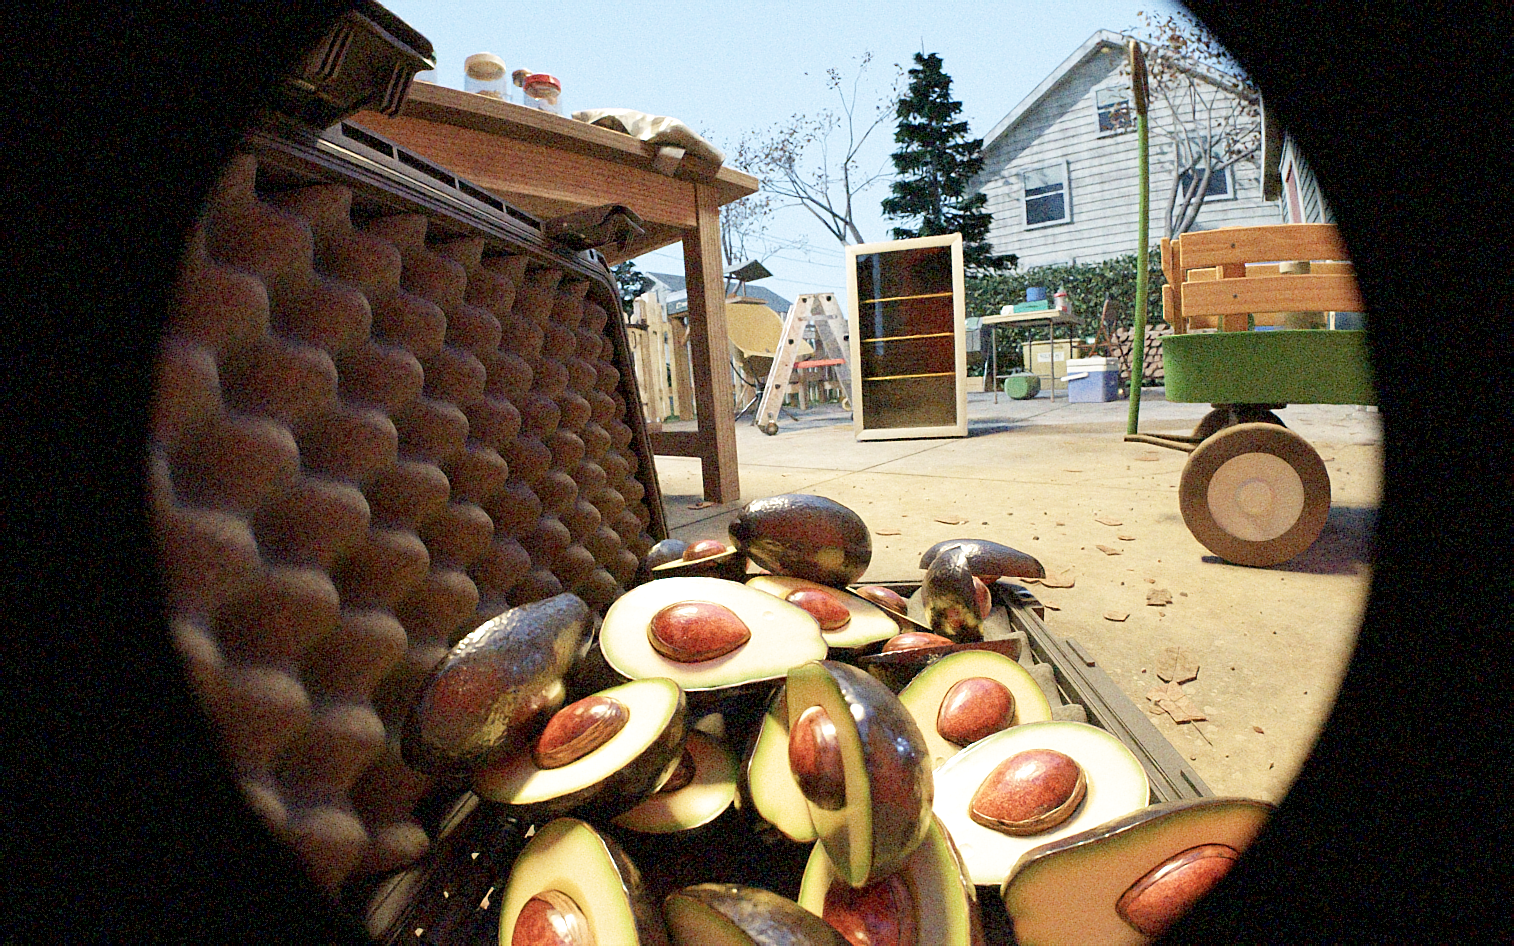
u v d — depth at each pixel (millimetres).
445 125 813
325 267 210
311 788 160
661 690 213
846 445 2337
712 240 1259
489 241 313
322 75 138
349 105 179
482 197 304
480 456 283
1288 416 2315
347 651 187
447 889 188
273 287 179
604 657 242
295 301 190
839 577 355
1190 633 524
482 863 204
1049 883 143
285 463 163
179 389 129
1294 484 621
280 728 144
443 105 758
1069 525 947
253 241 167
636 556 491
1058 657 354
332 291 198
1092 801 185
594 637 373
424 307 250
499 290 319
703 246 1239
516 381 326
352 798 179
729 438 1330
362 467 206
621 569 443
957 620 317
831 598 316
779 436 2945
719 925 124
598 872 153
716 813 205
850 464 1811
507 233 320
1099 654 511
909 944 135
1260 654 460
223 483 151
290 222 173
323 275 207
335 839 150
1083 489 1211
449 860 190
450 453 263
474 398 289
